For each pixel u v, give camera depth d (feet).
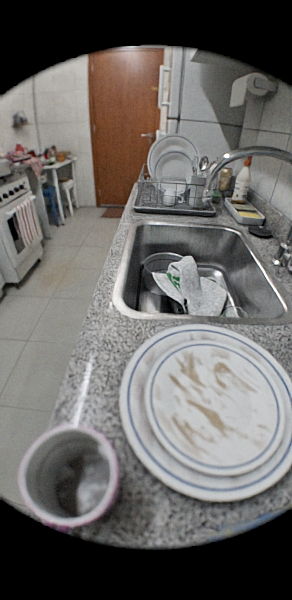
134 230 2.394
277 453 0.771
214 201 3.299
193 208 2.821
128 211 2.857
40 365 4.233
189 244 2.738
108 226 9.526
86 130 9.077
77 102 8.318
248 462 0.740
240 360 1.101
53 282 6.302
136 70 7.530
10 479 2.691
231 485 0.689
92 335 1.260
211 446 0.808
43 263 7.052
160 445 0.803
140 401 0.933
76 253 7.623
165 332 1.213
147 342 1.153
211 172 1.524
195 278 2.304
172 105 3.471
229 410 0.932
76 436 0.644
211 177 1.543
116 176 10.406
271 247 2.266
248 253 2.210
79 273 6.702
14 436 3.187
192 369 1.084
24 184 5.459
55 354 4.455
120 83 7.873
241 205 2.963
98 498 0.672
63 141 9.352
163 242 2.729
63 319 5.215
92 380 1.048
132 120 8.831
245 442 0.815
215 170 1.510
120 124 8.937
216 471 0.716
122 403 0.903
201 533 0.606
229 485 0.689
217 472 0.713
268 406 0.920
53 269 6.810
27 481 0.503
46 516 0.423
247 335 1.315
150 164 3.282
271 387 0.980
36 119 8.673
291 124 2.105
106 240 8.484
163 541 0.585
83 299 5.798
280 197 2.438
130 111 8.598
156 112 8.582
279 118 2.333
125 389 0.954
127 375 1.005
